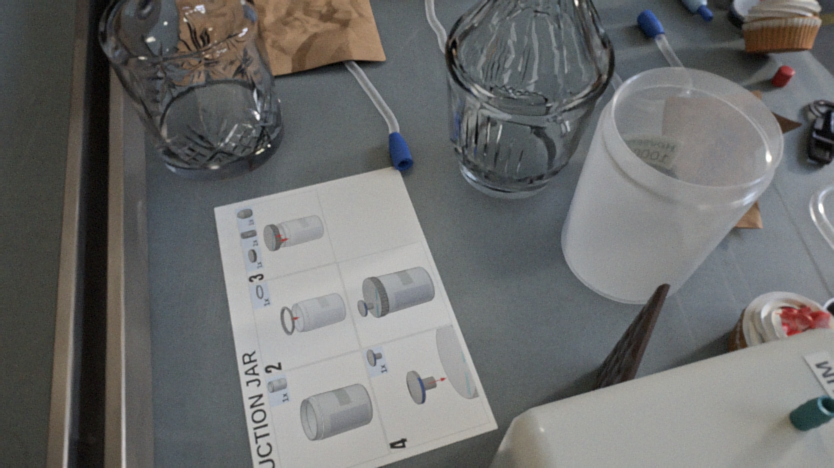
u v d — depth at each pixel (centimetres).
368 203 50.1
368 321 44.0
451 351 42.8
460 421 40.0
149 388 40.4
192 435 39.4
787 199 50.8
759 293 45.7
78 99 49.7
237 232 48.3
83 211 44.3
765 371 23.8
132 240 43.8
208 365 42.1
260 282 45.8
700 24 63.9
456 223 49.1
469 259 47.2
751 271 46.8
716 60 60.7
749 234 48.8
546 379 41.7
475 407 40.5
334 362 42.2
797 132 55.2
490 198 50.6
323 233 48.3
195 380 41.5
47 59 59.8
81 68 51.8
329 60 58.4
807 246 48.2
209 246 47.6
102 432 39.1
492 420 40.1
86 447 36.5
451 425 39.8
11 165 52.1
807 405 21.8
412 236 48.3
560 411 23.0
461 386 41.3
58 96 56.9
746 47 59.4
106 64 58.3
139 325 41.2
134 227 45.0
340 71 59.2
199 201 50.1
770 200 50.8
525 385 41.5
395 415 40.2
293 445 39.0
